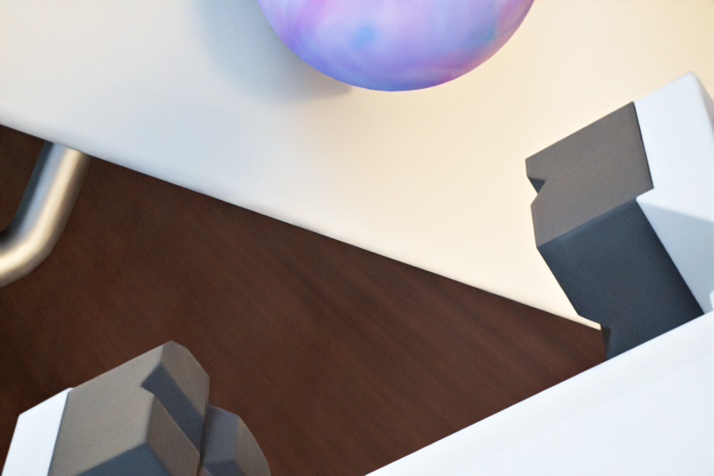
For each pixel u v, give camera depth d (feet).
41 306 2.089
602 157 0.489
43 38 0.811
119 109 0.832
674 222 0.453
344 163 0.878
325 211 0.881
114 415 0.521
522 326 1.304
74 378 1.949
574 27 0.901
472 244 0.914
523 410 0.365
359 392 1.462
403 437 1.390
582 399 0.355
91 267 1.999
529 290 0.934
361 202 0.887
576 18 0.900
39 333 2.070
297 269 1.607
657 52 0.921
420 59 0.758
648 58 0.920
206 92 0.844
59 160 1.232
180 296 1.790
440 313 1.397
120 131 0.835
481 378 1.327
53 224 1.241
